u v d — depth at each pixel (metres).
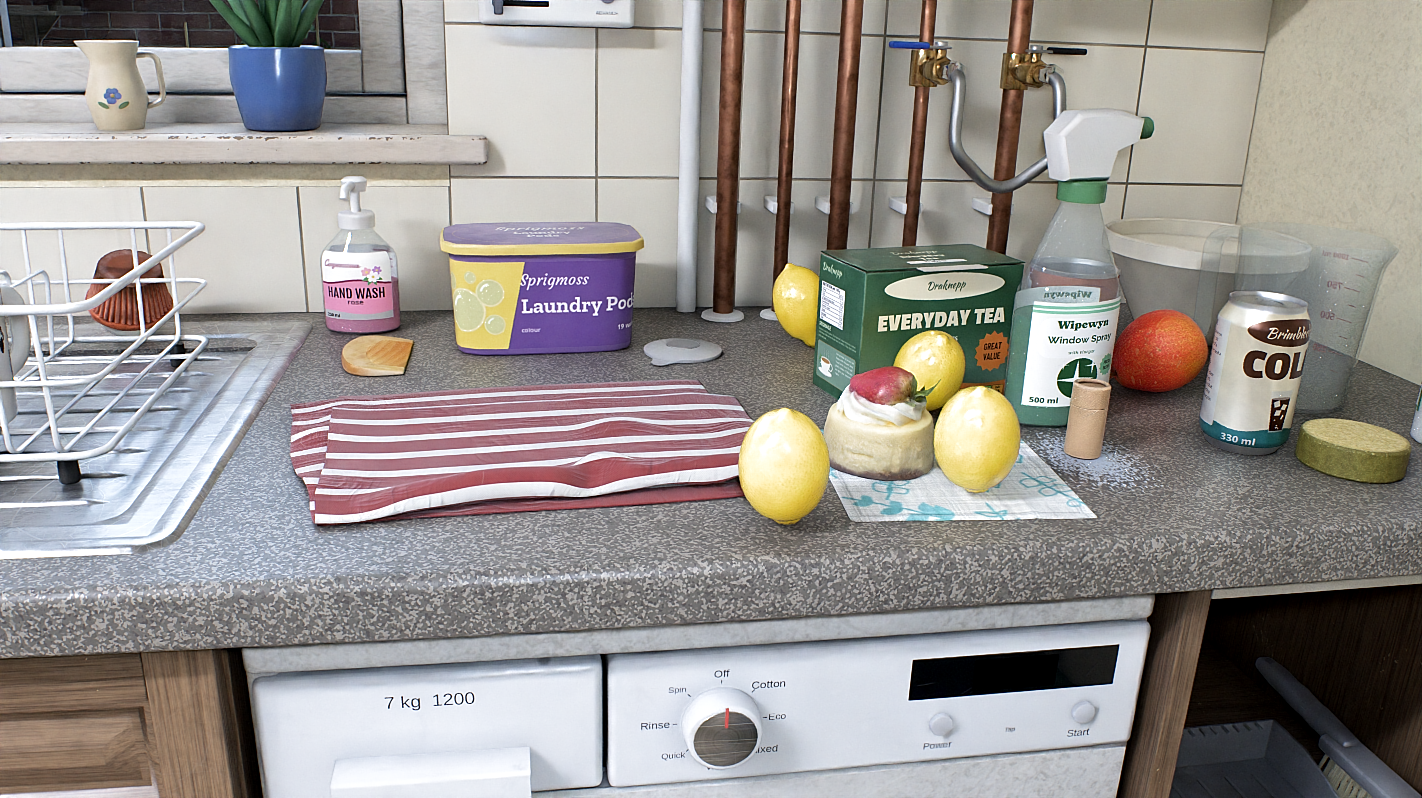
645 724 0.709
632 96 1.124
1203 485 0.771
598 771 0.716
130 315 1.001
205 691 0.634
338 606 0.609
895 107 1.172
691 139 1.125
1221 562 0.700
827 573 0.653
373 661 0.665
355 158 1.082
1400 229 1.037
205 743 0.644
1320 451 0.797
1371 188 1.072
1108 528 0.700
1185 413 0.919
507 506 0.700
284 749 0.672
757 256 1.200
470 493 0.691
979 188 1.217
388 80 1.206
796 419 0.647
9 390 0.747
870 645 0.720
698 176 1.145
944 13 1.149
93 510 0.687
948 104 1.181
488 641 0.674
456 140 1.093
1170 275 1.076
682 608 0.645
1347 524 0.715
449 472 0.738
